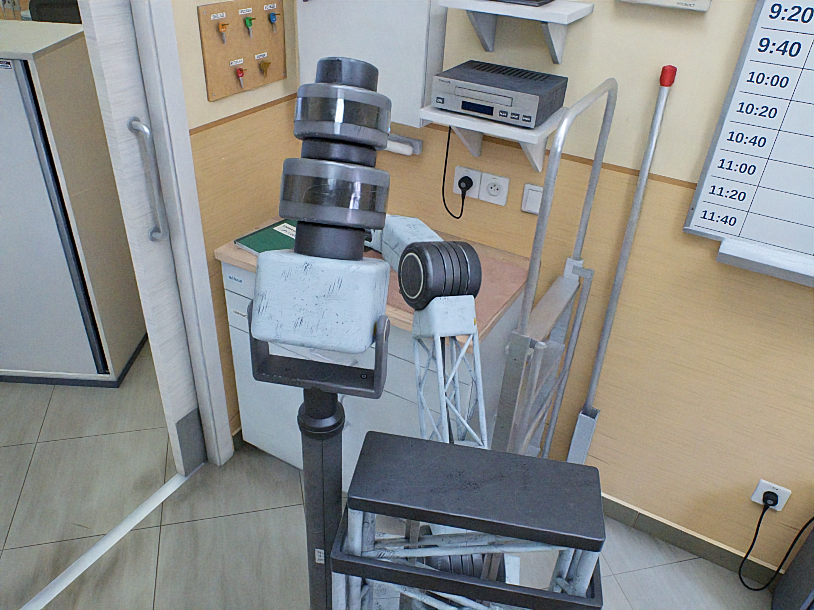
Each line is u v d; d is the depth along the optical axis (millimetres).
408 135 1877
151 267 1769
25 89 1938
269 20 1780
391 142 1845
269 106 1909
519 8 1366
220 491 2176
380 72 1700
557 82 1502
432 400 1680
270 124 1939
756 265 1465
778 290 1567
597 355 1869
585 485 778
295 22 1887
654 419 1914
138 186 1644
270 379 762
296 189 672
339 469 847
